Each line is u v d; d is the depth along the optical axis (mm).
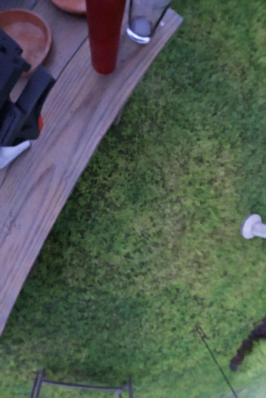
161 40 266
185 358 1948
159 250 1298
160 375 1991
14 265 332
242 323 2027
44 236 329
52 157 290
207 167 1166
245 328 2162
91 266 1193
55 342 1366
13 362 1345
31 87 125
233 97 1058
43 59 221
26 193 297
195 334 1831
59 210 321
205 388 2746
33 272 1060
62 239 1076
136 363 1710
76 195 1027
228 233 1396
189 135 1076
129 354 1660
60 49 237
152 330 1570
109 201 1087
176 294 1504
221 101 1036
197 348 1977
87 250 1154
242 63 994
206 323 1807
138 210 1122
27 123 169
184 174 1137
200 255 1421
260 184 1306
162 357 1813
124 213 1100
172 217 1234
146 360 1777
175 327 1630
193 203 1241
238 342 2297
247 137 1184
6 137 139
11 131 137
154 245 1272
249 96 1049
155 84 923
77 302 1268
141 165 1044
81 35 236
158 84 936
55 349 1380
